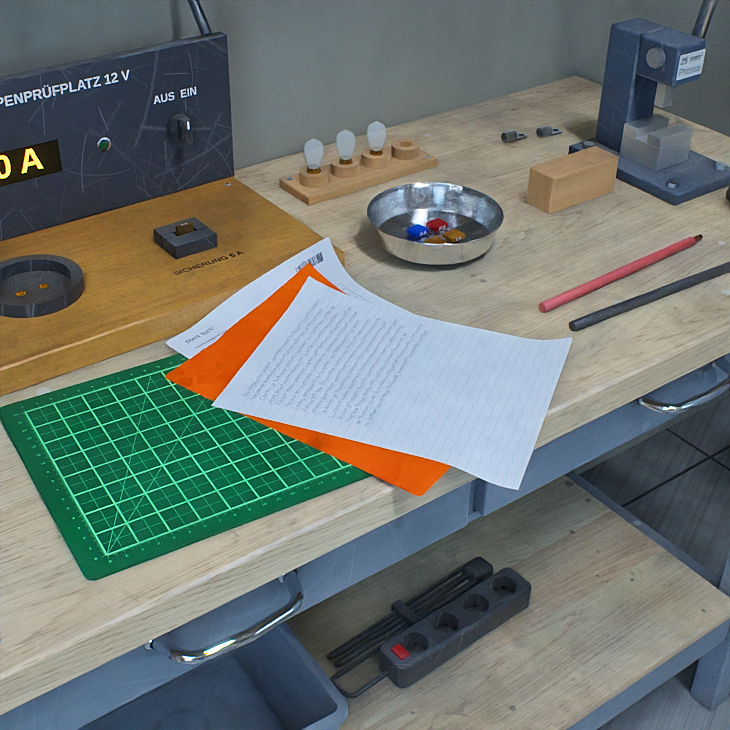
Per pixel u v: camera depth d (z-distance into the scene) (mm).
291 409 971
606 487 2238
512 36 1580
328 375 1013
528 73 1634
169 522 853
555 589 1668
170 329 1069
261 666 1464
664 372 1067
